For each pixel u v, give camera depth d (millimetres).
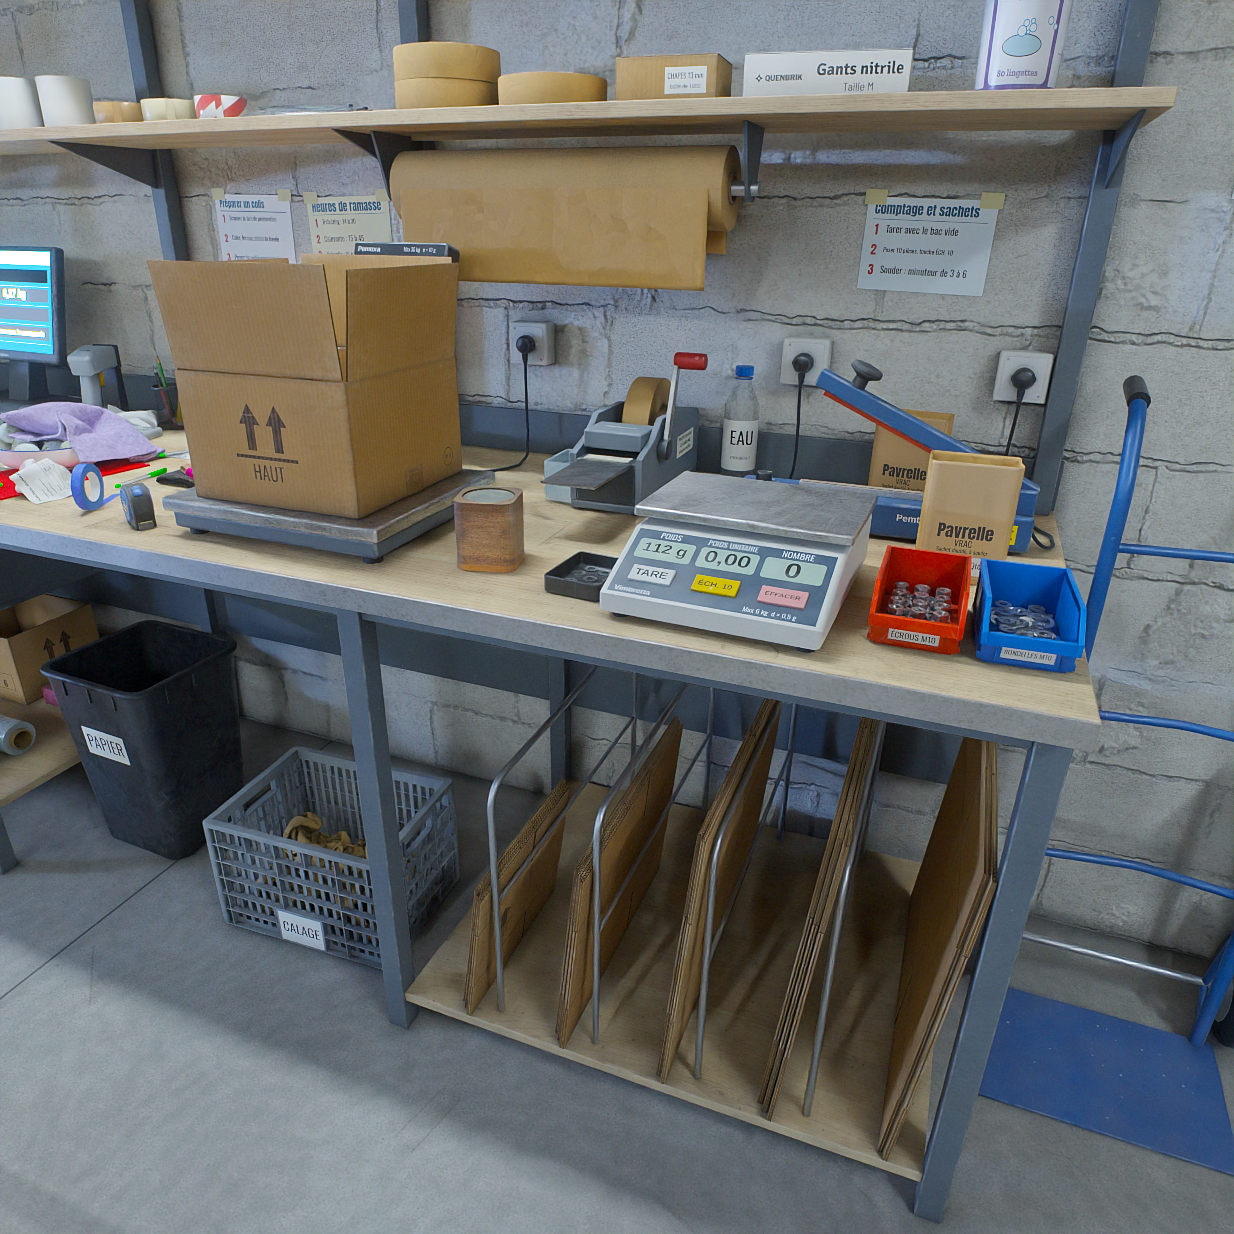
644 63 1317
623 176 1379
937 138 1418
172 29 1844
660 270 1413
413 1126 1429
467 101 1437
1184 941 1783
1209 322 1376
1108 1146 1408
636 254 1417
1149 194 1343
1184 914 1761
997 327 1490
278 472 1271
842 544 1072
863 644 1045
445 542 1356
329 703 2444
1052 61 1154
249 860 1737
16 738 2158
